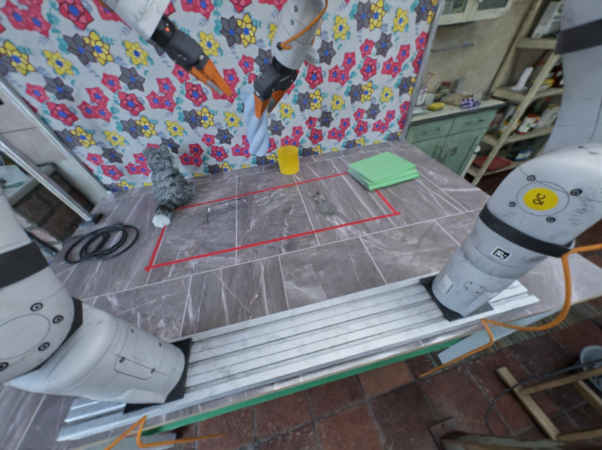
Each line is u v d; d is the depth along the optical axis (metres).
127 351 0.279
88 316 0.262
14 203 1.086
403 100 0.974
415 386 1.072
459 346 0.963
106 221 0.816
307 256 0.611
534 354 1.125
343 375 0.942
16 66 0.637
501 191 0.271
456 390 1.047
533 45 1.513
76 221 1.435
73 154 0.829
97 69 0.680
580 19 0.184
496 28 1.519
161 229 0.754
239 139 0.934
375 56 0.826
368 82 0.887
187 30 0.664
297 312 0.455
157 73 0.719
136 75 0.711
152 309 0.533
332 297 0.515
